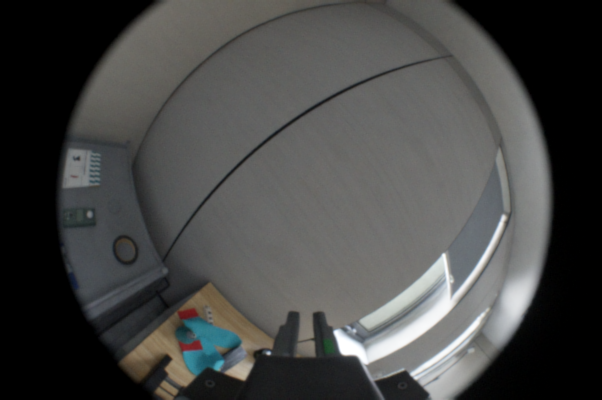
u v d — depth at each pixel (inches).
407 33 10.21
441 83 11.46
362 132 14.11
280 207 15.45
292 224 15.50
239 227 16.04
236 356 9.15
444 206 13.75
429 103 12.54
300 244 15.62
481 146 11.51
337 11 11.13
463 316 14.26
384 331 24.18
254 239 16.00
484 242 15.41
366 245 15.07
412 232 14.49
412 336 17.53
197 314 10.65
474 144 11.86
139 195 18.12
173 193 16.73
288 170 15.07
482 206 15.12
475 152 12.00
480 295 13.23
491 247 14.28
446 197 13.61
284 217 15.50
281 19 12.47
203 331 9.35
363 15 10.69
